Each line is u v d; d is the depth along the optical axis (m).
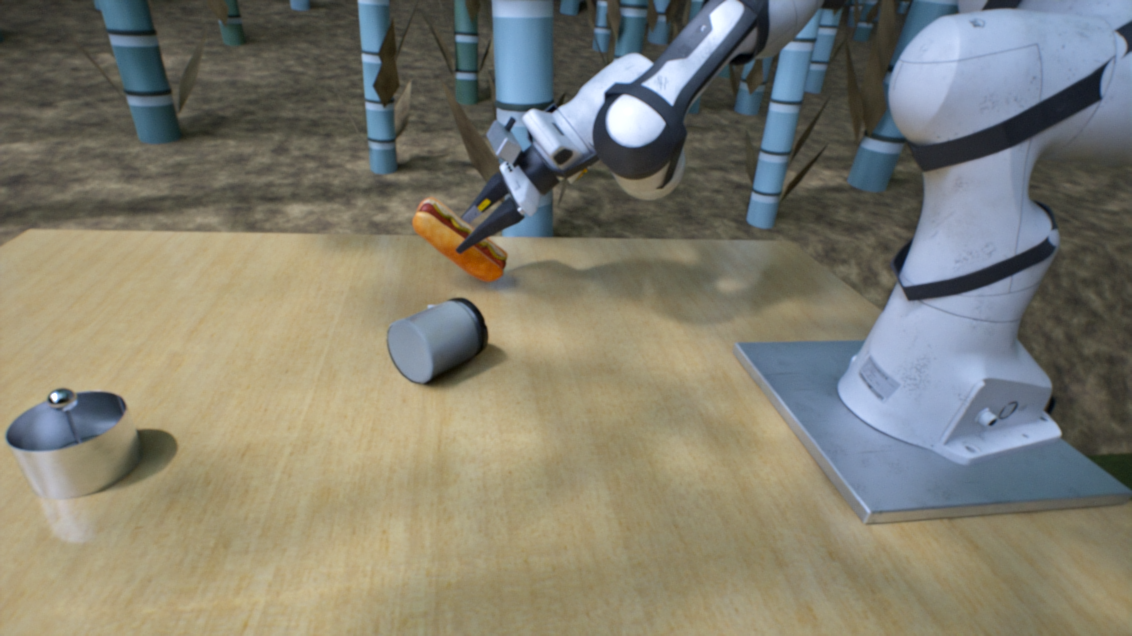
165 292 0.787
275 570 0.441
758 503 0.540
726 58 0.660
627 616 0.432
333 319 0.761
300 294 0.812
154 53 1.999
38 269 0.814
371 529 0.480
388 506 0.502
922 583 0.478
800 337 0.818
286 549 0.458
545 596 0.440
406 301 0.818
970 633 0.442
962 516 0.546
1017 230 0.503
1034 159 0.483
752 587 0.461
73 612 0.402
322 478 0.524
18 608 0.402
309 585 0.433
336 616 0.414
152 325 0.716
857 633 0.435
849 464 0.571
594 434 0.605
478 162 1.585
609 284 0.918
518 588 0.444
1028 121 0.461
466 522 0.494
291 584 0.433
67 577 0.424
